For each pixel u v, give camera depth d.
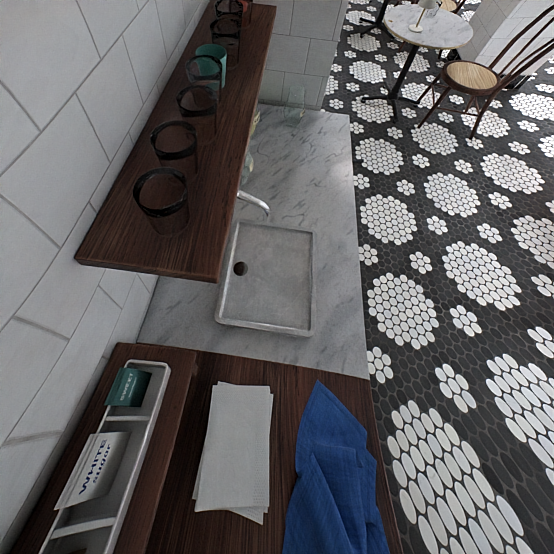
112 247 0.498
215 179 0.593
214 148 0.642
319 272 0.940
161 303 0.858
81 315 0.541
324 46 1.187
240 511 0.643
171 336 0.811
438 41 2.182
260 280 0.908
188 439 0.709
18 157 0.365
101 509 0.580
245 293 0.883
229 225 0.540
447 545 1.383
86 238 0.505
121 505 0.551
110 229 0.517
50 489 0.597
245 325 0.816
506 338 1.747
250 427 0.686
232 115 0.707
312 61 1.239
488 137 2.703
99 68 0.489
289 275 0.923
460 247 2.037
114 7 0.509
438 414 1.532
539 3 2.623
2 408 0.449
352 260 0.970
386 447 1.452
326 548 0.638
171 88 0.752
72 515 0.581
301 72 1.282
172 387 0.648
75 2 0.424
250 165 1.045
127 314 0.726
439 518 1.401
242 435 0.679
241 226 1.011
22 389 0.465
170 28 0.749
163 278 0.900
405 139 2.627
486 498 1.450
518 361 1.699
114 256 0.490
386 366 1.602
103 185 0.544
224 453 0.666
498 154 2.583
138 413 0.624
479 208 2.238
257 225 1.008
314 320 0.834
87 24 0.450
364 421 0.743
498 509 1.446
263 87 1.360
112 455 0.586
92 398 0.641
